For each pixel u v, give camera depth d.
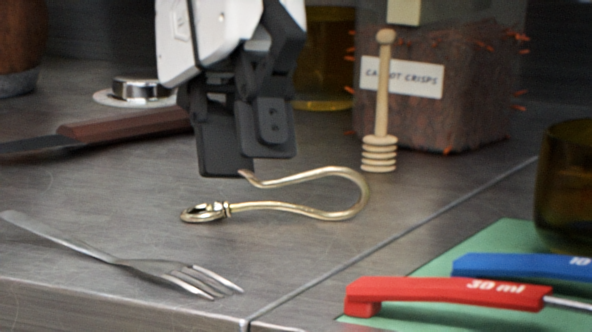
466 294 0.748
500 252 0.880
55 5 1.399
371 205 0.970
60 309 0.837
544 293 0.739
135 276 0.848
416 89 1.066
